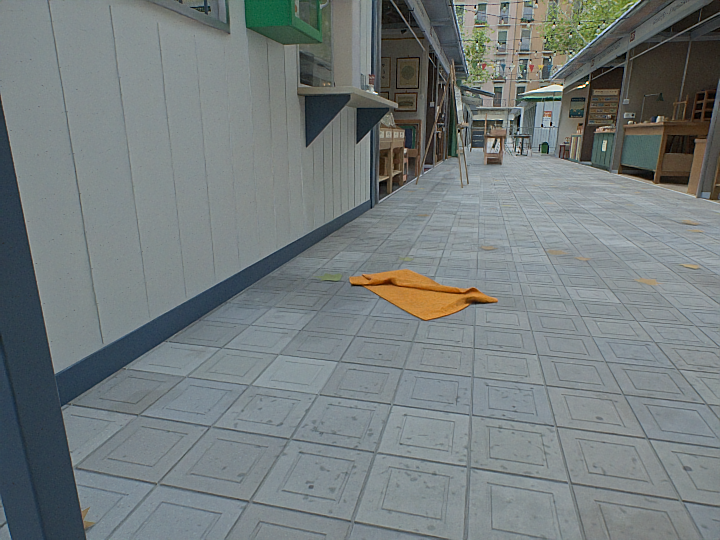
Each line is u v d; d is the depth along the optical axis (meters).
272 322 1.760
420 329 1.703
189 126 1.655
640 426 1.148
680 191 6.191
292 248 2.653
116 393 1.269
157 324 1.549
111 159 1.316
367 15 3.916
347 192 3.716
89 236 1.255
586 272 2.440
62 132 1.156
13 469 0.492
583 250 2.919
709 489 0.938
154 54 1.455
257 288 2.146
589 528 0.842
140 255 1.458
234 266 2.038
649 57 8.629
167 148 1.547
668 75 8.636
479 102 18.581
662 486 0.945
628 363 1.459
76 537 0.554
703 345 1.591
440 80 15.510
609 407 1.220
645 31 7.750
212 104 1.785
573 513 0.876
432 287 2.107
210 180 1.801
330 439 1.084
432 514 0.871
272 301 1.979
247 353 1.507
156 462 1.005
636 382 1.346
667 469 0.994
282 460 1.012
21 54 1.041
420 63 8.054
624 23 8.028
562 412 1.197
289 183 2.555
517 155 17.851
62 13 1.133
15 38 1.025
